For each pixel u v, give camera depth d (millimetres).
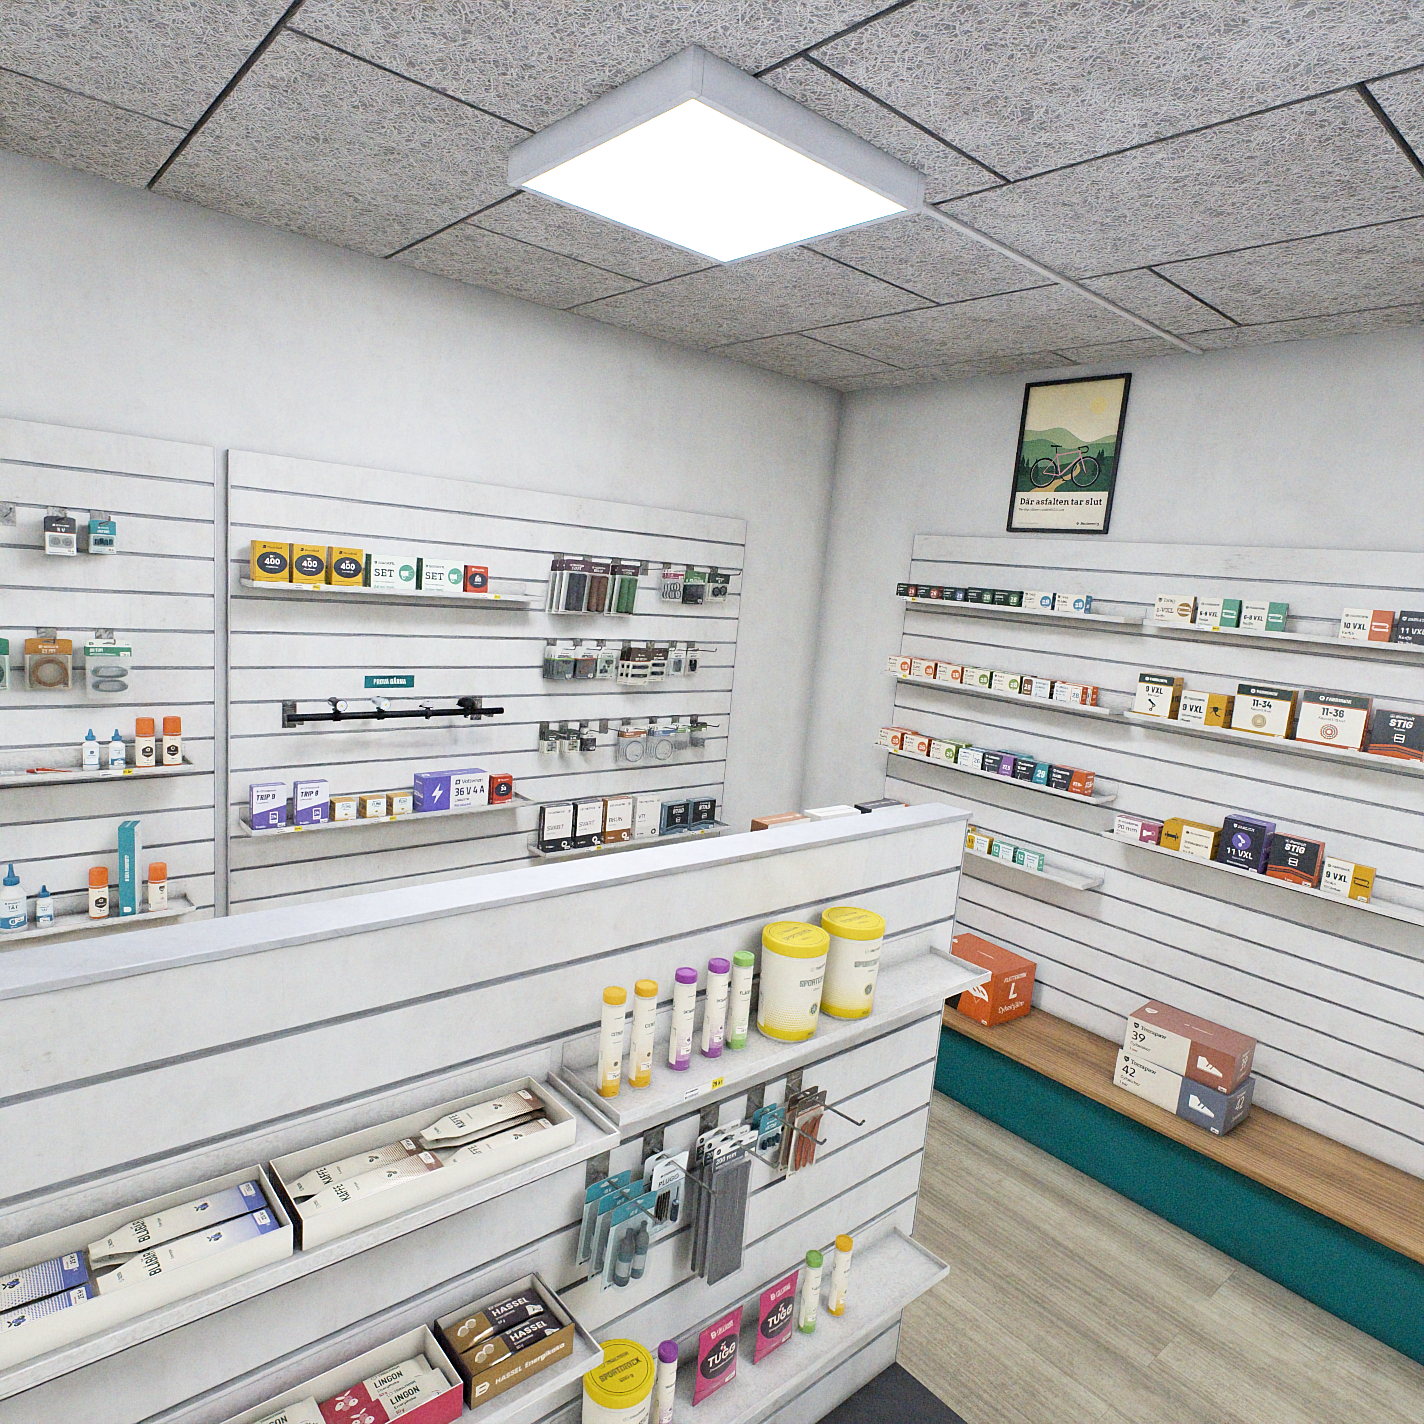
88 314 2303
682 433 3536
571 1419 1416
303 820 2758
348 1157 1067
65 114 1927
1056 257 2243
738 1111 1546
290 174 2143
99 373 2338
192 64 1671
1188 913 3023
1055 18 1323
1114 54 1397
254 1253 897
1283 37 1321
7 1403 908
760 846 1484
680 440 3536
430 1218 987
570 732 3338
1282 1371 2256
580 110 1706
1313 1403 2171
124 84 1771
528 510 3154
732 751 4004
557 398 3171
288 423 2640
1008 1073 3160
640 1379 1347
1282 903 2814
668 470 3525
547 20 1437
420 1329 1169
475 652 3120
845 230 2006
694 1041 1409
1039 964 3433
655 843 3787
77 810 2457
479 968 1170
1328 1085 2742
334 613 2798
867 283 2560
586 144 1699
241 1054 996
